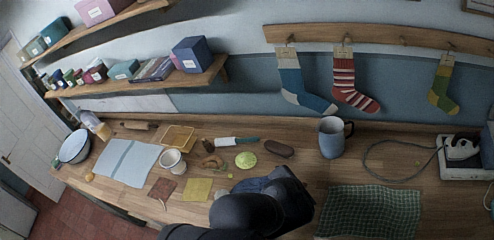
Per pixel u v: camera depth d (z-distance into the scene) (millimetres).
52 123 2454
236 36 935
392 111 1022
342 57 811
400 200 861
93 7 723
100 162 1443
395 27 685
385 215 842
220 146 1291
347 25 747
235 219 423
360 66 890
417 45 705
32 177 2169
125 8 786
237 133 1323
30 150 2156
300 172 1081
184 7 863
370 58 845
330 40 819
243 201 446
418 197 840
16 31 1157
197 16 890
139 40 1061
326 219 906
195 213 1061
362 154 1056
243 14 842
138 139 1495
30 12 976
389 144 1048
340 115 1145
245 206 438
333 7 724
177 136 1413
